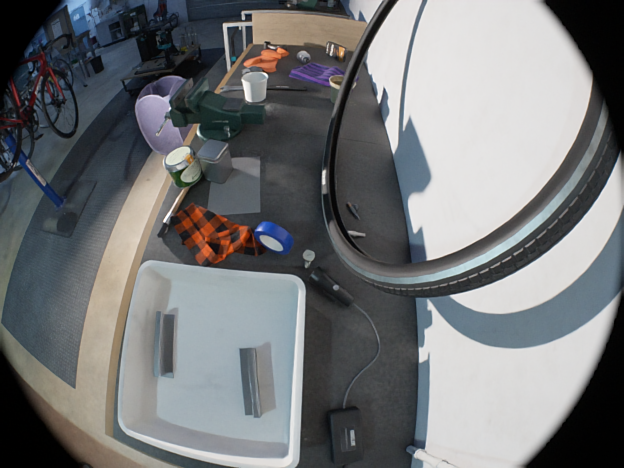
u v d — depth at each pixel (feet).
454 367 0.953
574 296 0.386
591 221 0.348
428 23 1.305
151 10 12.733
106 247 4.346
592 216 0.344
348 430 1.011
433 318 1.278
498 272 0.451
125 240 4.486
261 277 1.367
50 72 2.879
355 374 1.276
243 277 1.364
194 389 1.141
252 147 2.161
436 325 1.228
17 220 4.303
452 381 0.929
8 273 3.370
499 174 0.833
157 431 0.914
